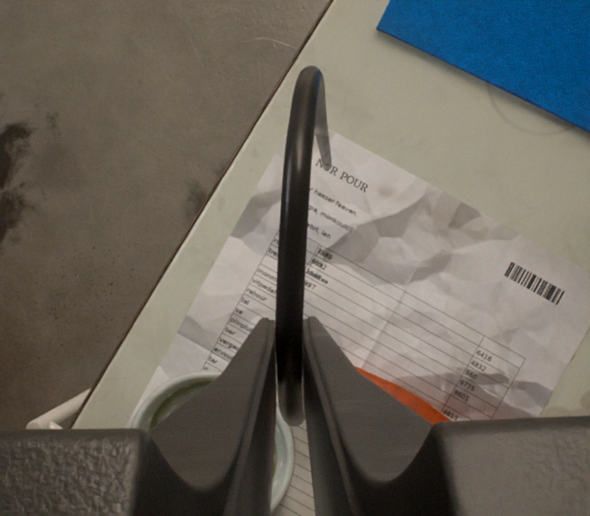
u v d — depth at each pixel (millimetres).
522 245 434
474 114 436
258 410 98
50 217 1369
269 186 443
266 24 1343
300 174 134
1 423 1379
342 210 440
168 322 448
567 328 433
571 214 433
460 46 432
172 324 447
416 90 438
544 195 434
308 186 135
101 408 451
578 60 428
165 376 447
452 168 437
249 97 1346
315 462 123
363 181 439
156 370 448
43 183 1369
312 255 441
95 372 1367
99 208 1364
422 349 438
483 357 436
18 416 1377
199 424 91
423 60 437
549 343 434
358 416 93
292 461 420
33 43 1368
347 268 440
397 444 82
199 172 1352
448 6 432
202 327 446
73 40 1364
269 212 443
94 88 1362
